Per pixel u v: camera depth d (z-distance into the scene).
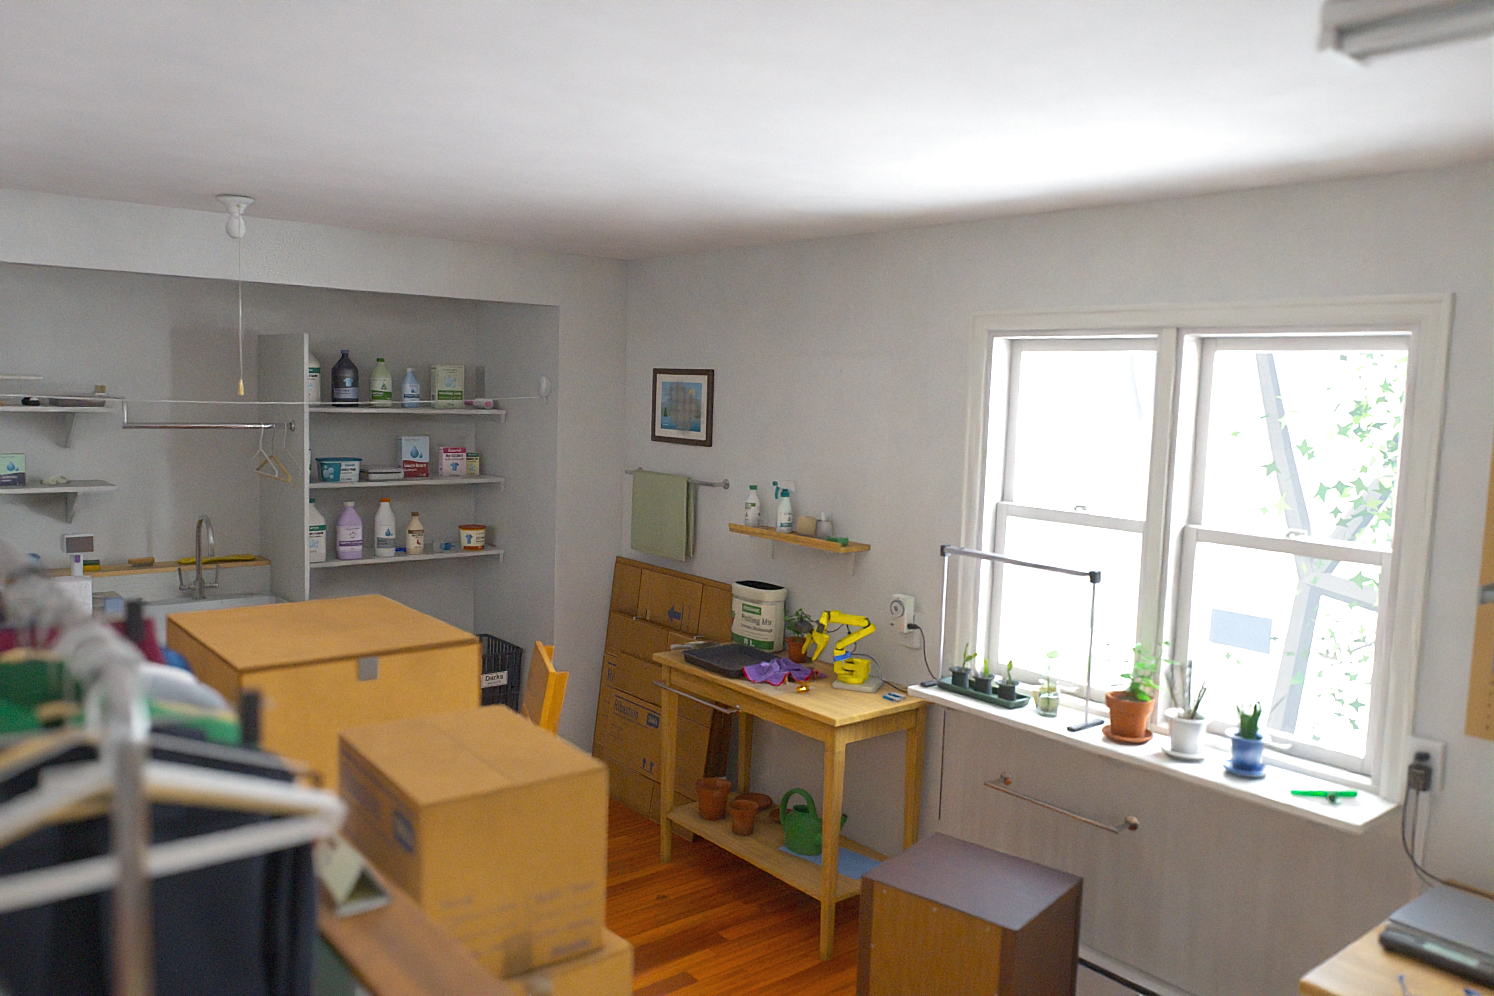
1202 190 2.925
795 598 4.287
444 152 2.759
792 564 4.293
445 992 1.297
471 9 1.672
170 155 2.919
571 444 4.984
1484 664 2.486
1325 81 1.897
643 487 4.902
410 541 5.068
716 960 3.541
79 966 1.197
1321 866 2.803
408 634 2.546
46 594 1.216
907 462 3.821
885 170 2.799
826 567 4.148
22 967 1.133
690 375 4.727
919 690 3.500
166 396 4.658
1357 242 2.686
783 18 1.665
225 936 1.262
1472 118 2.107
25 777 1.003
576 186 3.184
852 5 1.598
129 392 4.570
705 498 4.701
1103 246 3.213
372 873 1.496
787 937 3.704
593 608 5.140
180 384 4.687
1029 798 3.363
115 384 4.535
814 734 3.556
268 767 1.138
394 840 1.747
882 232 3.873
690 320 4.738
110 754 0.998
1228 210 2.927
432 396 5.213
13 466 4.176
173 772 1.031
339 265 4.266
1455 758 2.563
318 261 4.216
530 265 4.773
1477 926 2.233
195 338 4.707
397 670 2.420
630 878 4.103
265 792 1.061
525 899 1.761
